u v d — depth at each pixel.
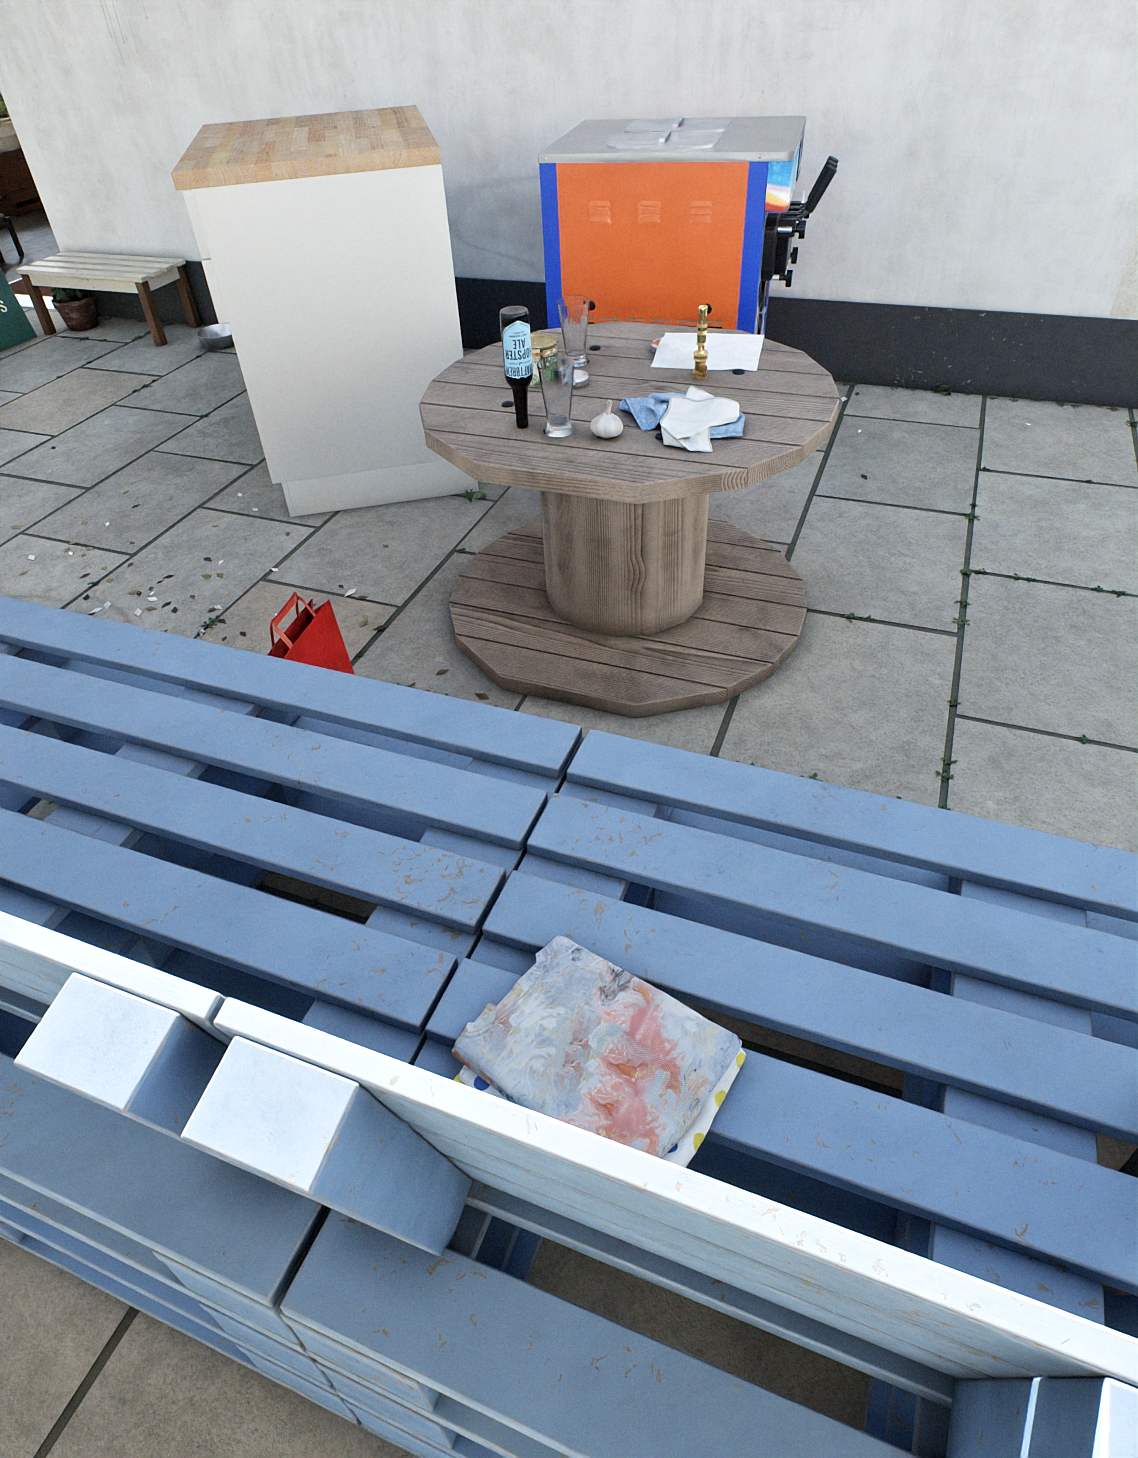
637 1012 0.958
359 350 2.518
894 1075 1.363
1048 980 0.995
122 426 3.404
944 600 2.271
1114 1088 0.902
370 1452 1.061
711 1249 0.630
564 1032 0.957
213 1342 1.135
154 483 3.024
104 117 3.807
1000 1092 0.908
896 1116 0.893
